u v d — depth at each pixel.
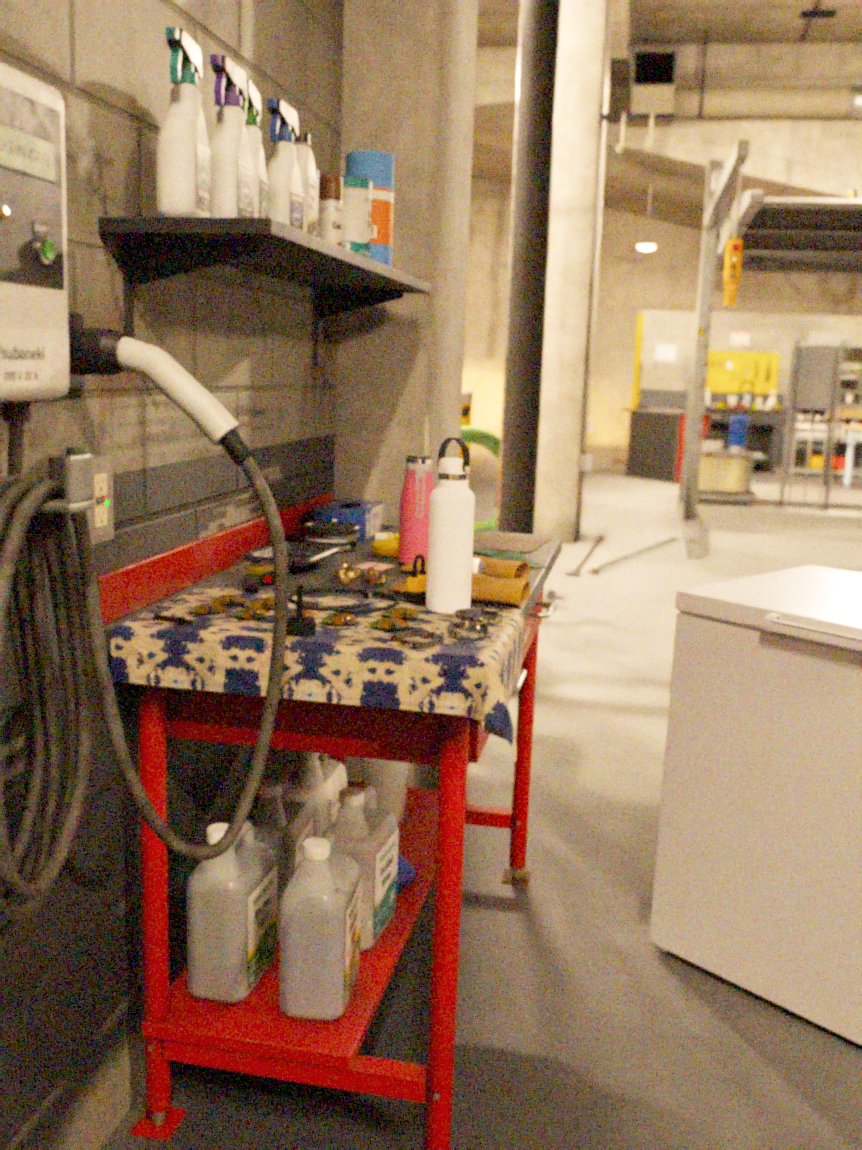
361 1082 1.717
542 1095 1.943
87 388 1.553
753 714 2.195
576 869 2.844
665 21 12.408
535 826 3.106
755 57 13.057
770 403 15.257
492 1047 2.079
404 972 2.329
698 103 12.857
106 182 1.561
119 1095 1.819
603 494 11.778
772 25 12.367
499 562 2.059
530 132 4.225
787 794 2.155
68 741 1.339
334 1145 1.799
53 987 1.576
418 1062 2.025
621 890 2.736
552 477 8.223
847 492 12.980
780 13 11.941
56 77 1.411
